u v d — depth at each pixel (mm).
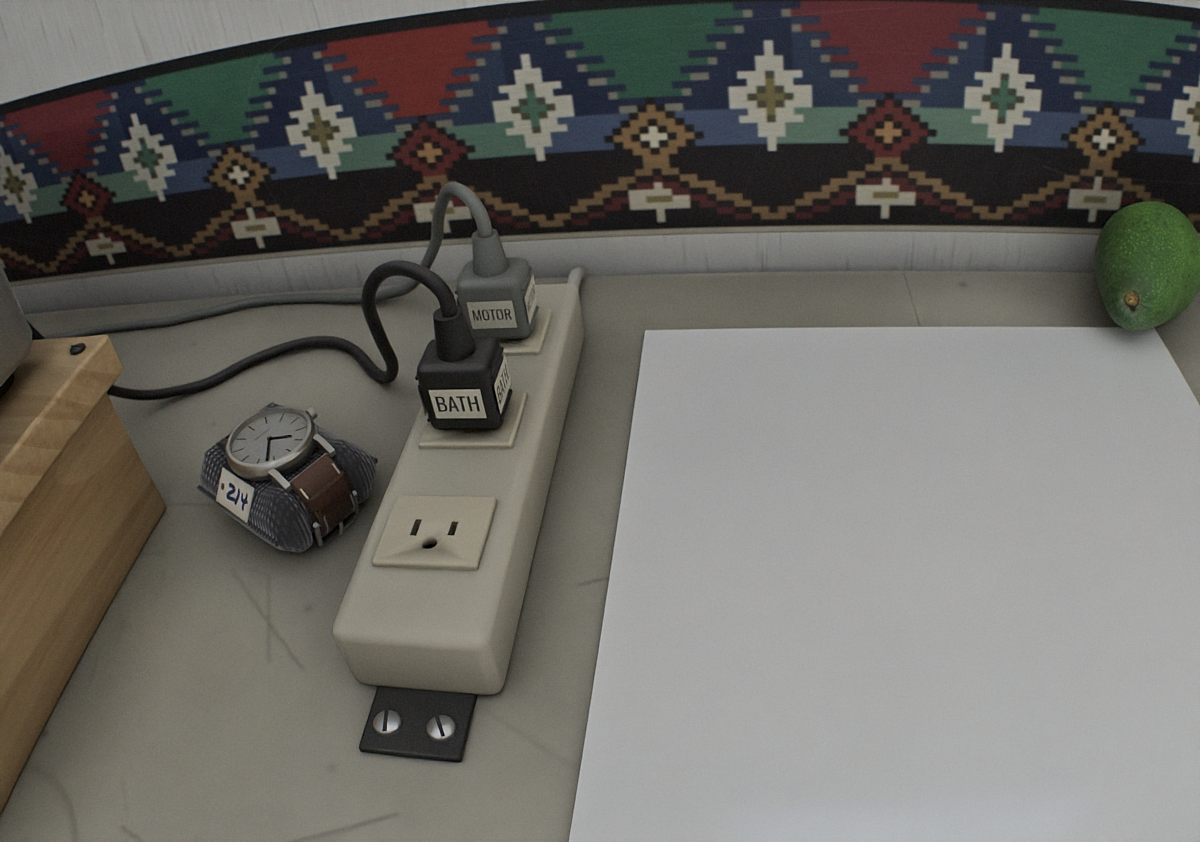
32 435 273
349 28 410
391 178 462
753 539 316
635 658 282
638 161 439
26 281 537
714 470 346
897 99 398
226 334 481
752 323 426
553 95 422
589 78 414
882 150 416
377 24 407
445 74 421
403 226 480
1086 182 406
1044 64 373
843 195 435
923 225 438
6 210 501
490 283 357
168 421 422
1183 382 349
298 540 323
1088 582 277
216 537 352
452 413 324
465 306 365
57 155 472
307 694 286
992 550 295
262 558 339
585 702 274
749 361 398
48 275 531
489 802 249
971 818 220
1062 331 389
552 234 472
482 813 246
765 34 389
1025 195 417
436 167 455
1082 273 431
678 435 365
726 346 409
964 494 318
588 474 357
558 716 271
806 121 413
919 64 385
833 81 398
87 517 314
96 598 316
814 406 369
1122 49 359
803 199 440
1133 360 366
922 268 454
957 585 286
